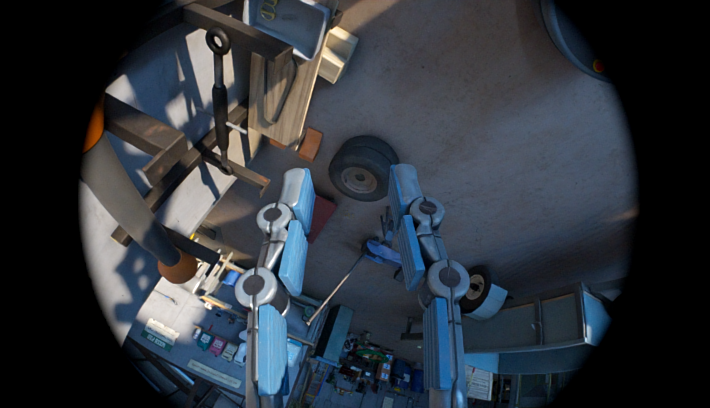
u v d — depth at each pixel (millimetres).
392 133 1370
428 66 1040
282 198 113
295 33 782
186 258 779
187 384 6771
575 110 962
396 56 1047
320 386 10238
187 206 1105
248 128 1368
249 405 65
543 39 809
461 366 71
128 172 642
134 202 419
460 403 65
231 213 2901
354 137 1431
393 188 121
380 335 6200
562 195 1328
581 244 1577
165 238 597
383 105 1254
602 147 1031
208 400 7072
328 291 4276
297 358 4280
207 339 3764
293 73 907
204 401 6134
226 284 4453
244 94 1120
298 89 957
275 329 81
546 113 1022
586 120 973
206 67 762
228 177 1433
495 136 1196
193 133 885
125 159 608
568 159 1150
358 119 1364
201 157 936
